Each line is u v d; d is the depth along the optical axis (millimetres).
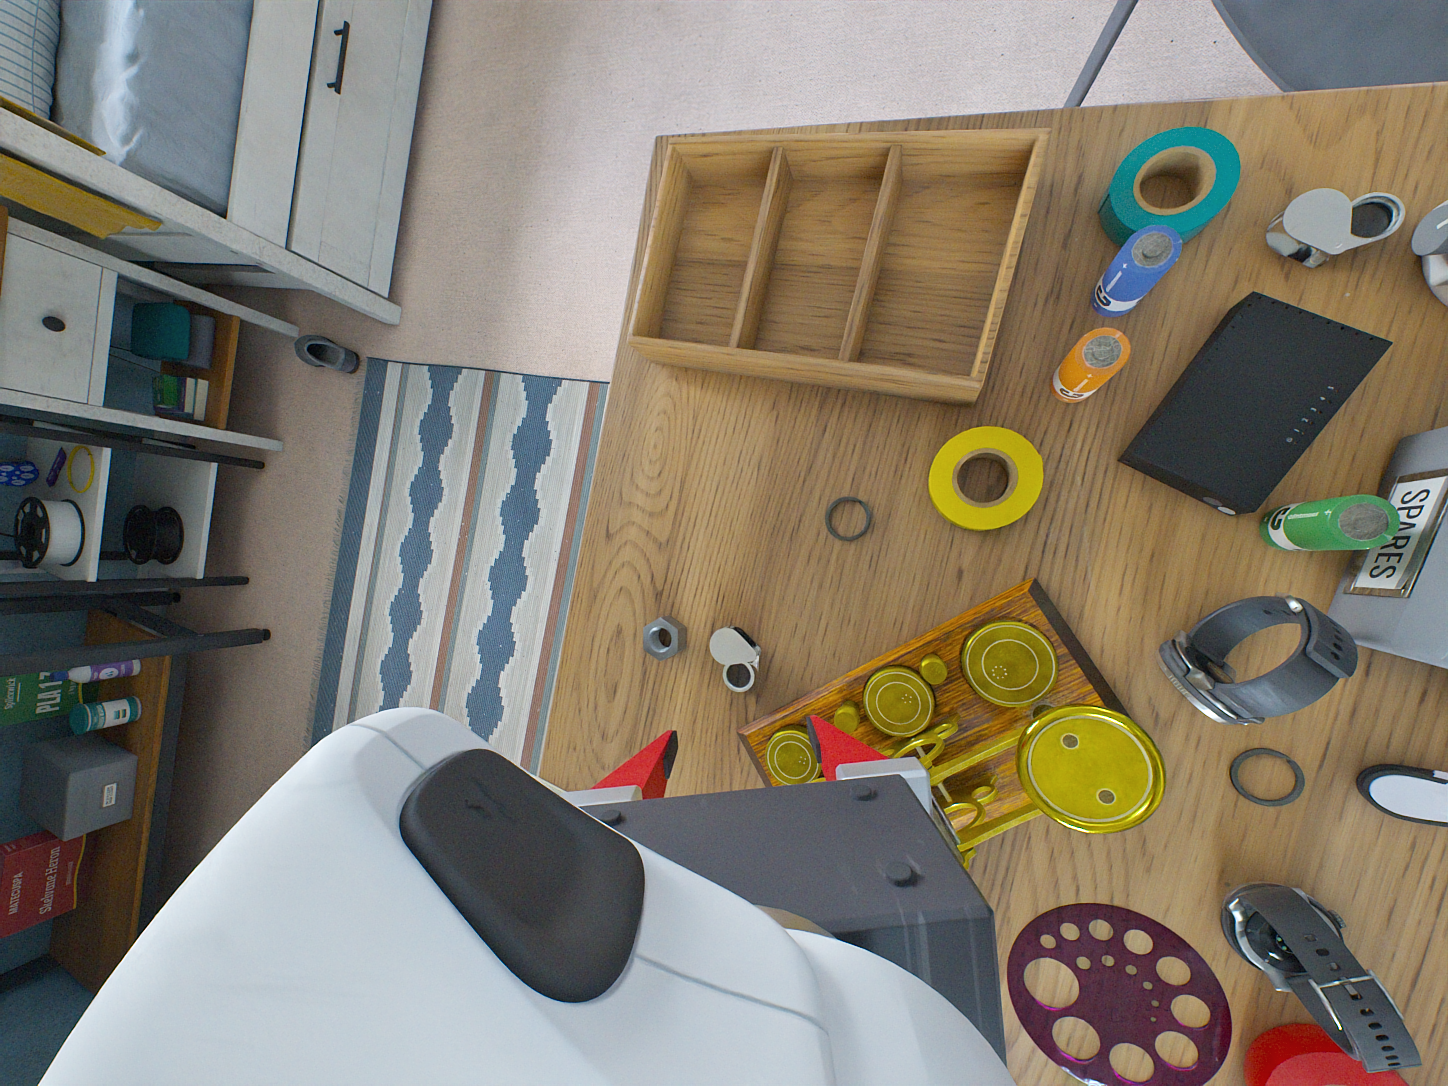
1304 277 275
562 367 1336
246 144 1143
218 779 1830
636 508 411
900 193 337
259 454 1753
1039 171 283
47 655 1277
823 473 361
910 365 335
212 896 50
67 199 1001
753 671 365
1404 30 475
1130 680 301
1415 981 260
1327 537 237
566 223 1332
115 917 1659
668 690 401
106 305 1298
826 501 360
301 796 50
